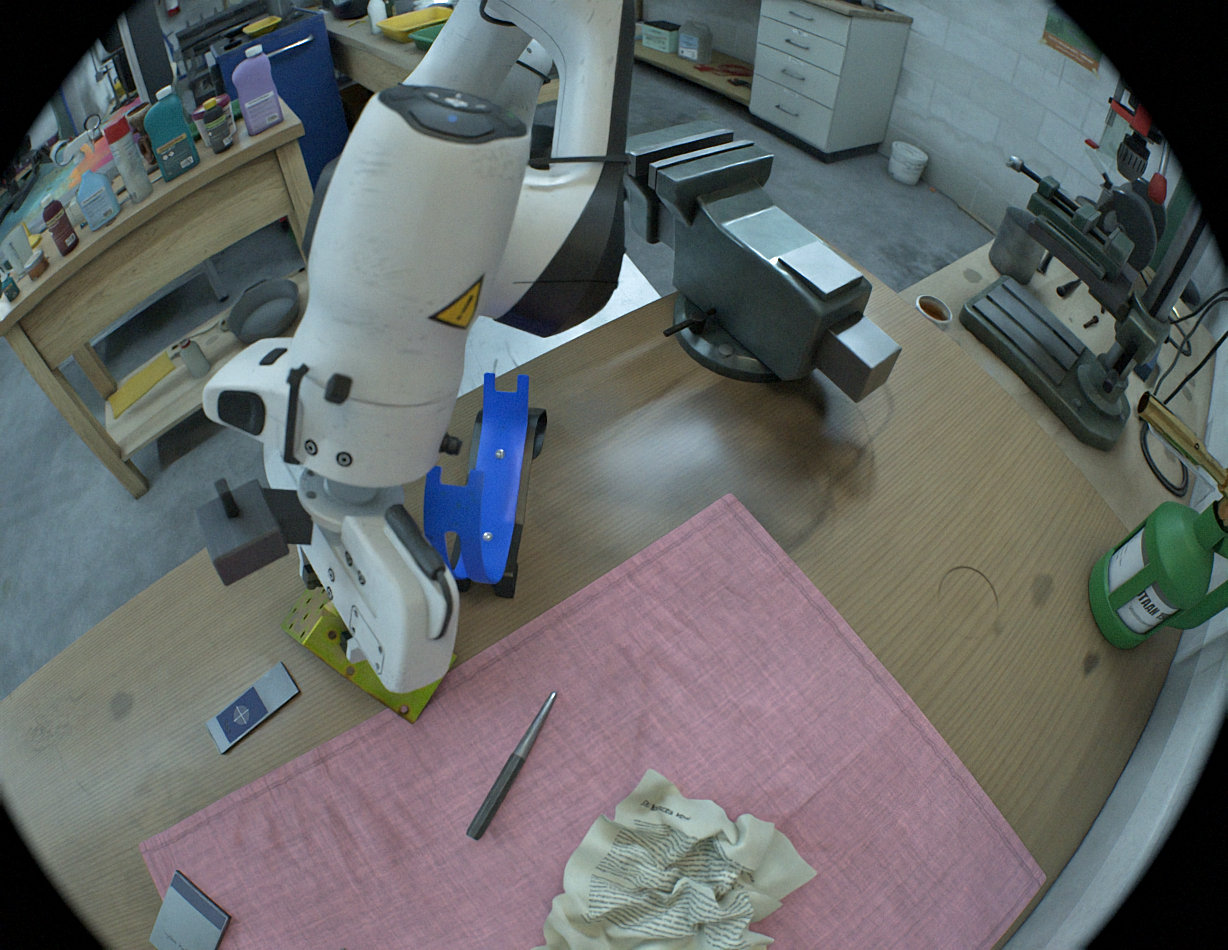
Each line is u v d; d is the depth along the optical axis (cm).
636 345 58.0
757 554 46.1
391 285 22.0
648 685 40.9
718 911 28.5
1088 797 32.6
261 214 125.7
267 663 41.3
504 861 34.3
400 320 23.1
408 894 32.6
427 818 35.7
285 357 28.0
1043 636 41.1
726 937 28.5
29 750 33.8
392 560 28.4
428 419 27.3
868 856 33.3
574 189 31.4
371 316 22.7
